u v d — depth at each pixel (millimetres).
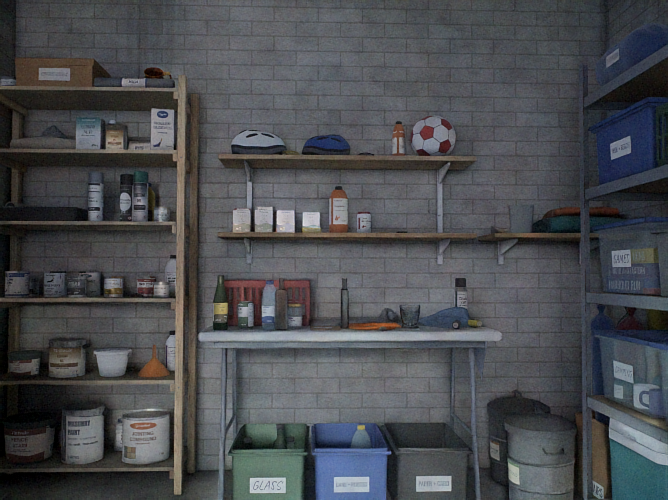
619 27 3046
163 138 2806
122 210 2878
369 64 3138
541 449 2476
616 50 2169
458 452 2434
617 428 2266
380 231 3113
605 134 2307
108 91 2760
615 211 2879
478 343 2512
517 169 3148
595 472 2575
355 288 3099
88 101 2920
